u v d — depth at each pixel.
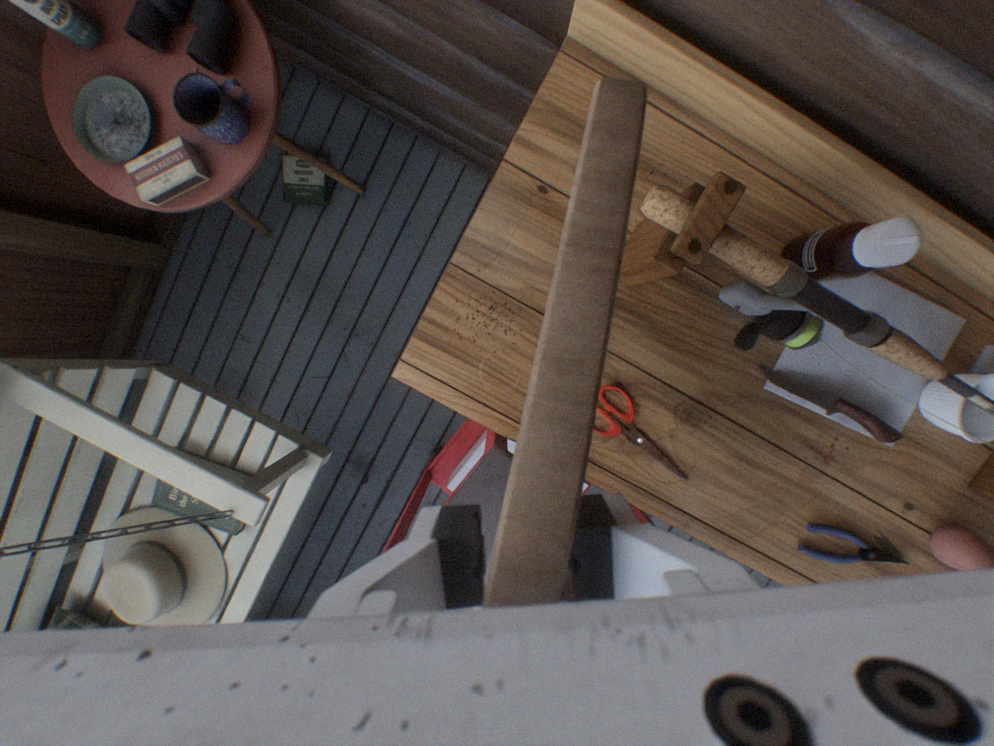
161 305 1.342
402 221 1.290
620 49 0.464
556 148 0.509
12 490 1.266
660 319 0.539
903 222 0.384
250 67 0.717
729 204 0.326
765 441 0.563
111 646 0.050
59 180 0.972
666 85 0.480
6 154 0.852
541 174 0.514
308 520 1.453
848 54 0.374
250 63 0.716
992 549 0.584
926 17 0.314
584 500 0.095
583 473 0.074
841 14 0.352
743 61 0.437
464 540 0.085
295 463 0.897
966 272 0.502
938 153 0.411
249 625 0.053
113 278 1.238
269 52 0.713
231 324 1.349
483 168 1.220
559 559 0.071
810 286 0.350
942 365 0.362
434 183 1.273
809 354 0.540
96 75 0.722
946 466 0.565
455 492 0.554
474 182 1.270
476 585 0.087
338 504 1.441
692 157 0.508
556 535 0.071
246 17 0.704
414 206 1.284
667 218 0.346
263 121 0.731
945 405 0.503
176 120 0.732
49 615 1.496
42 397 0.697
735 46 0.424
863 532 0.582
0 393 0.697
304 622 0.053
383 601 0.065
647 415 0.560
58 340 1.172
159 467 0.714
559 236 0.525
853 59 0.375
